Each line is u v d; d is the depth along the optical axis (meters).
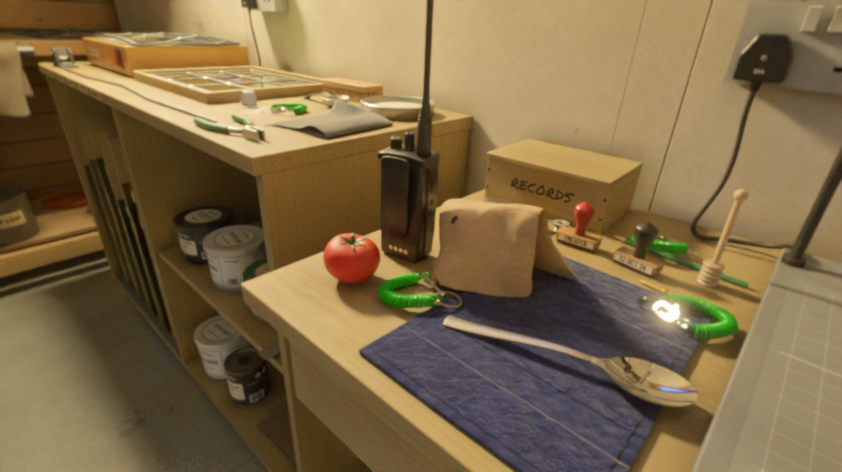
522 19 0.719
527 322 0.402
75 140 1.424
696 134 0.602
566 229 0.562
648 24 0.600
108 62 1.201
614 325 0.403
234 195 1.195
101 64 1.253
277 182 0.576
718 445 0.267
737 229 0.604
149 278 1.327
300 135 0.647
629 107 0.649
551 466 0.271
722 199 0.605
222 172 1.149
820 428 0.282
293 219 0.615
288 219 0.609
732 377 0.322
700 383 0.346
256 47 1.224
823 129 0.513
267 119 0.736
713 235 0.603
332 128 0.642
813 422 0.286
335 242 0.442
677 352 0.372
